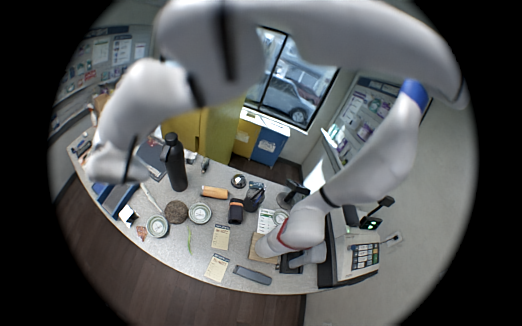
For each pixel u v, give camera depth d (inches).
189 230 15.56
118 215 10.49
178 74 3.67
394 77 25.28
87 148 11.59
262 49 3.01
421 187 13.84
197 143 37.03
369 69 2.42
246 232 19.19
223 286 11.20
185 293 22.02
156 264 25.17
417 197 14.25
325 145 70.28
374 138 5.46
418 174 15.64
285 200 26.17
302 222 9.42
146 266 22.16
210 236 16.54
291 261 15.73
